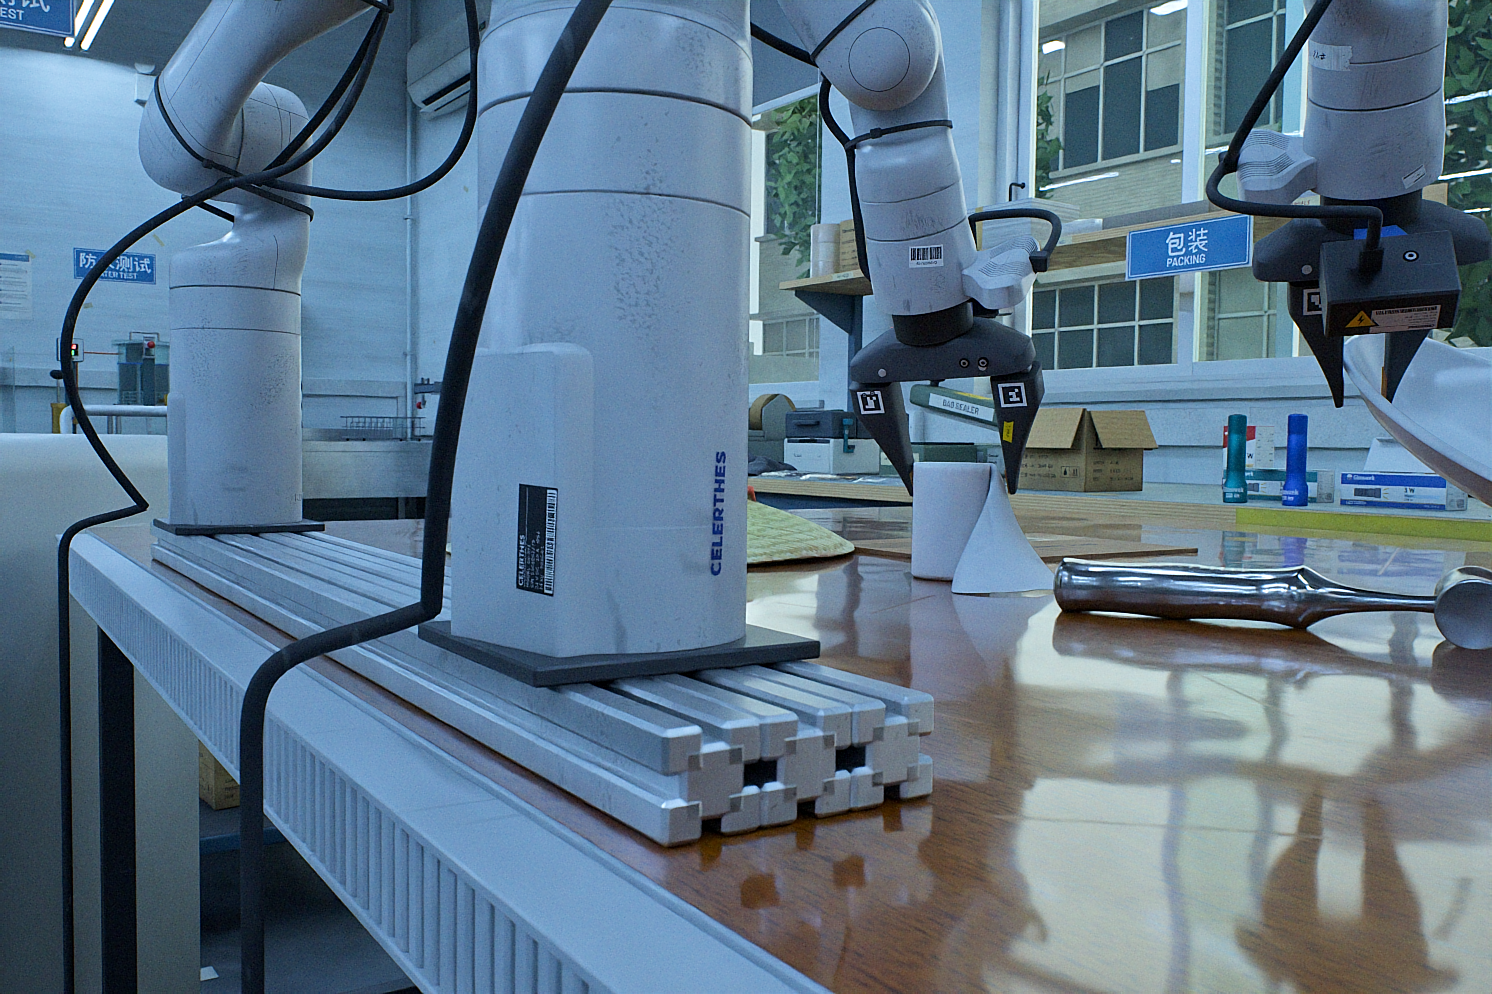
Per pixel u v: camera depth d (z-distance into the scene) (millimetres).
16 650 1300
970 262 847
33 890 1333
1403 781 387
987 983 239
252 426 909
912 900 281
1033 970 245
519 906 283
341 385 6342
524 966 280
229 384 901
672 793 318
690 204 389
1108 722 463
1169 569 732
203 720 605
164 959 1574
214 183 900
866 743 347
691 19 388
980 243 2787
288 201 922
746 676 384
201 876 2492
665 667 384
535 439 383
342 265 6342
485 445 402
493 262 313
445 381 328
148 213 5826
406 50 6477
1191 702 501
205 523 904
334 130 839
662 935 268
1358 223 742
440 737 428
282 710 480
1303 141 746
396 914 357
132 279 5800
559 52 308
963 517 919
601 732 340
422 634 442
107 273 5740
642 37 379
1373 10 667
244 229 941
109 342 5758
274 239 919
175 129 875
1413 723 468
